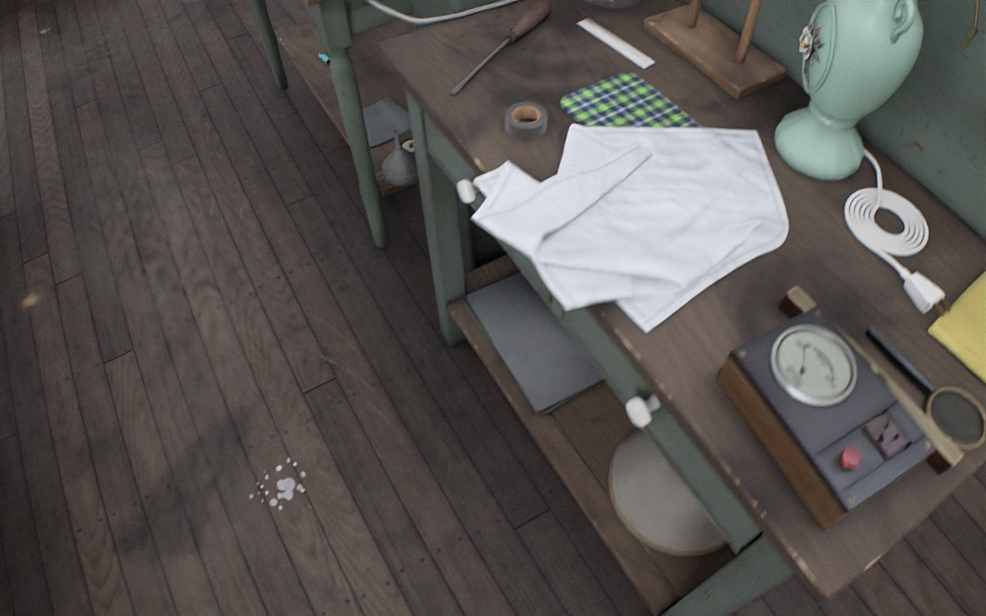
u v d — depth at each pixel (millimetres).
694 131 825
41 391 1527
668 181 776
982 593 1190
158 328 1624
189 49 2321
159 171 1950
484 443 1432
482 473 1394
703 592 823
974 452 574
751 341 585
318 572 1282
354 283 1683
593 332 794
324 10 1156
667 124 835
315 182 1891
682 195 763
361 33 1971
